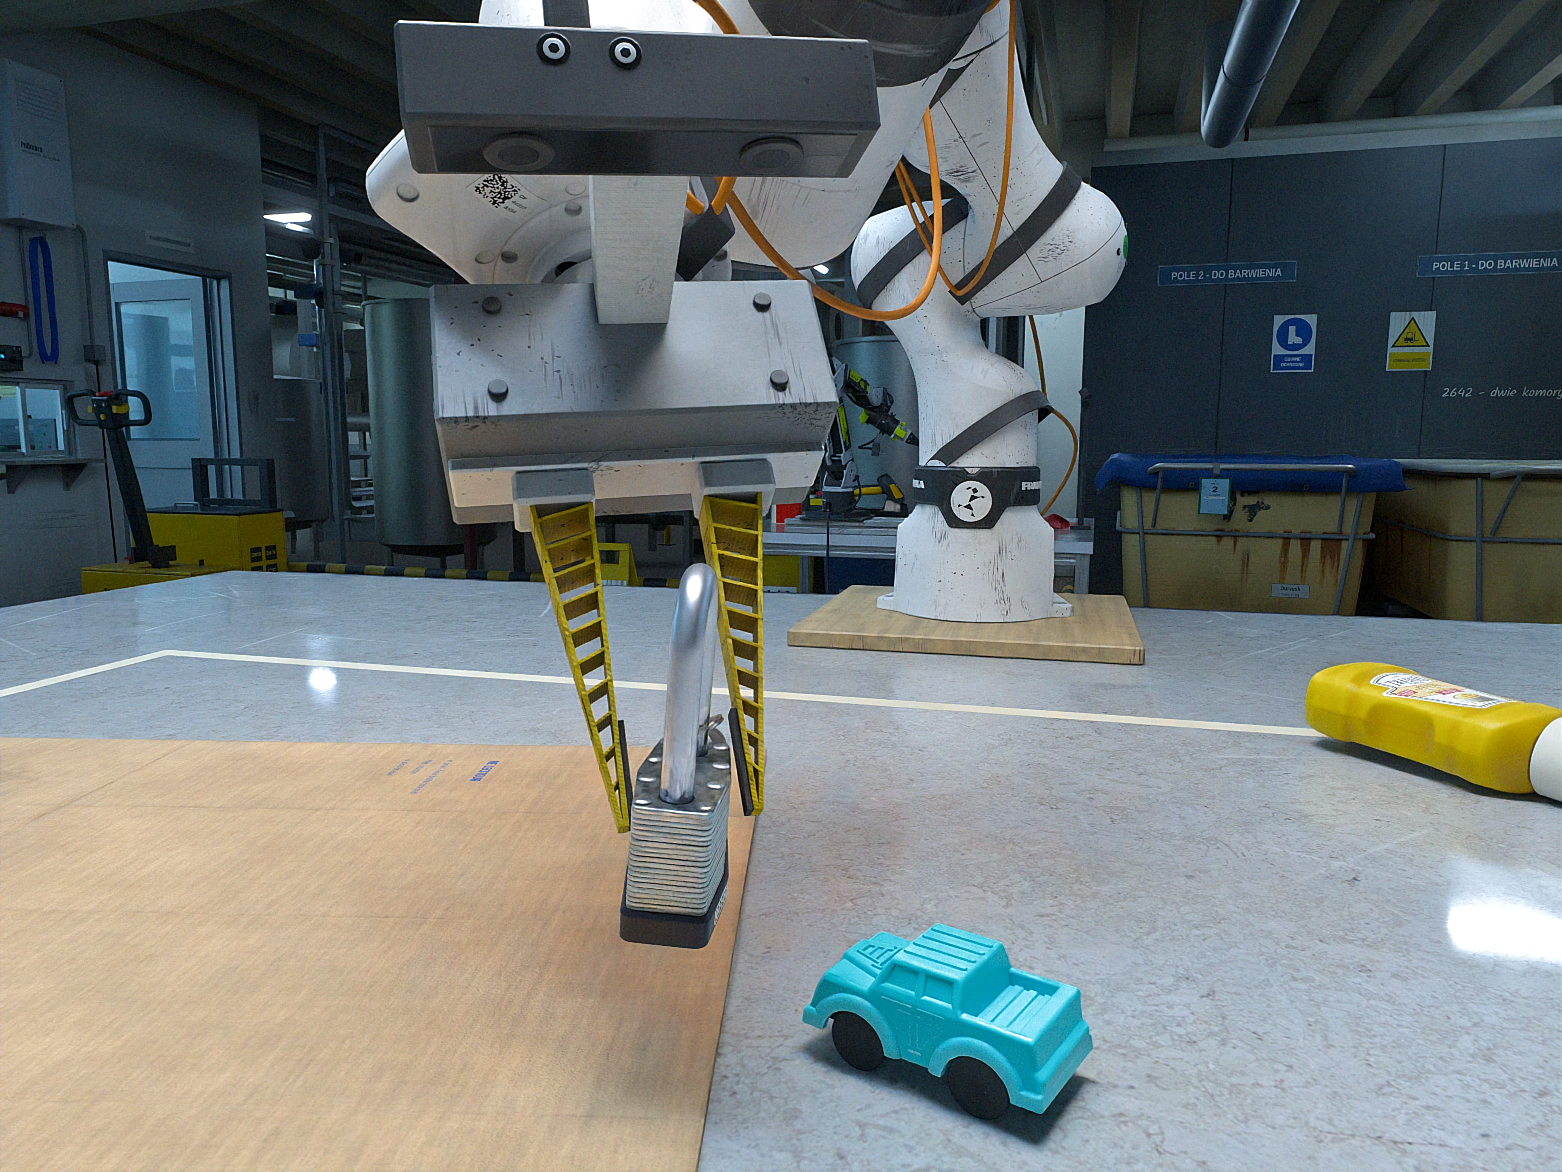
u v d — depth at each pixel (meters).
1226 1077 0.308
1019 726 0.682
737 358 0.351
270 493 5.117
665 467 0.356
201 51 6.112
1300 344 5.746
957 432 0.971
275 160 8.099
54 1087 0.295
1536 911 0.417
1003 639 0.895
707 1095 0.292
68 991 0.346
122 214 5.838
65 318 5.545
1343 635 1.002
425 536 6.999
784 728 0.675
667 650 0.919
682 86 0.277
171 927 0.391
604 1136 0.275
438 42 0.264
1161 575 4.696
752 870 0.454
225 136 6.490
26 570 5.402
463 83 0.264
